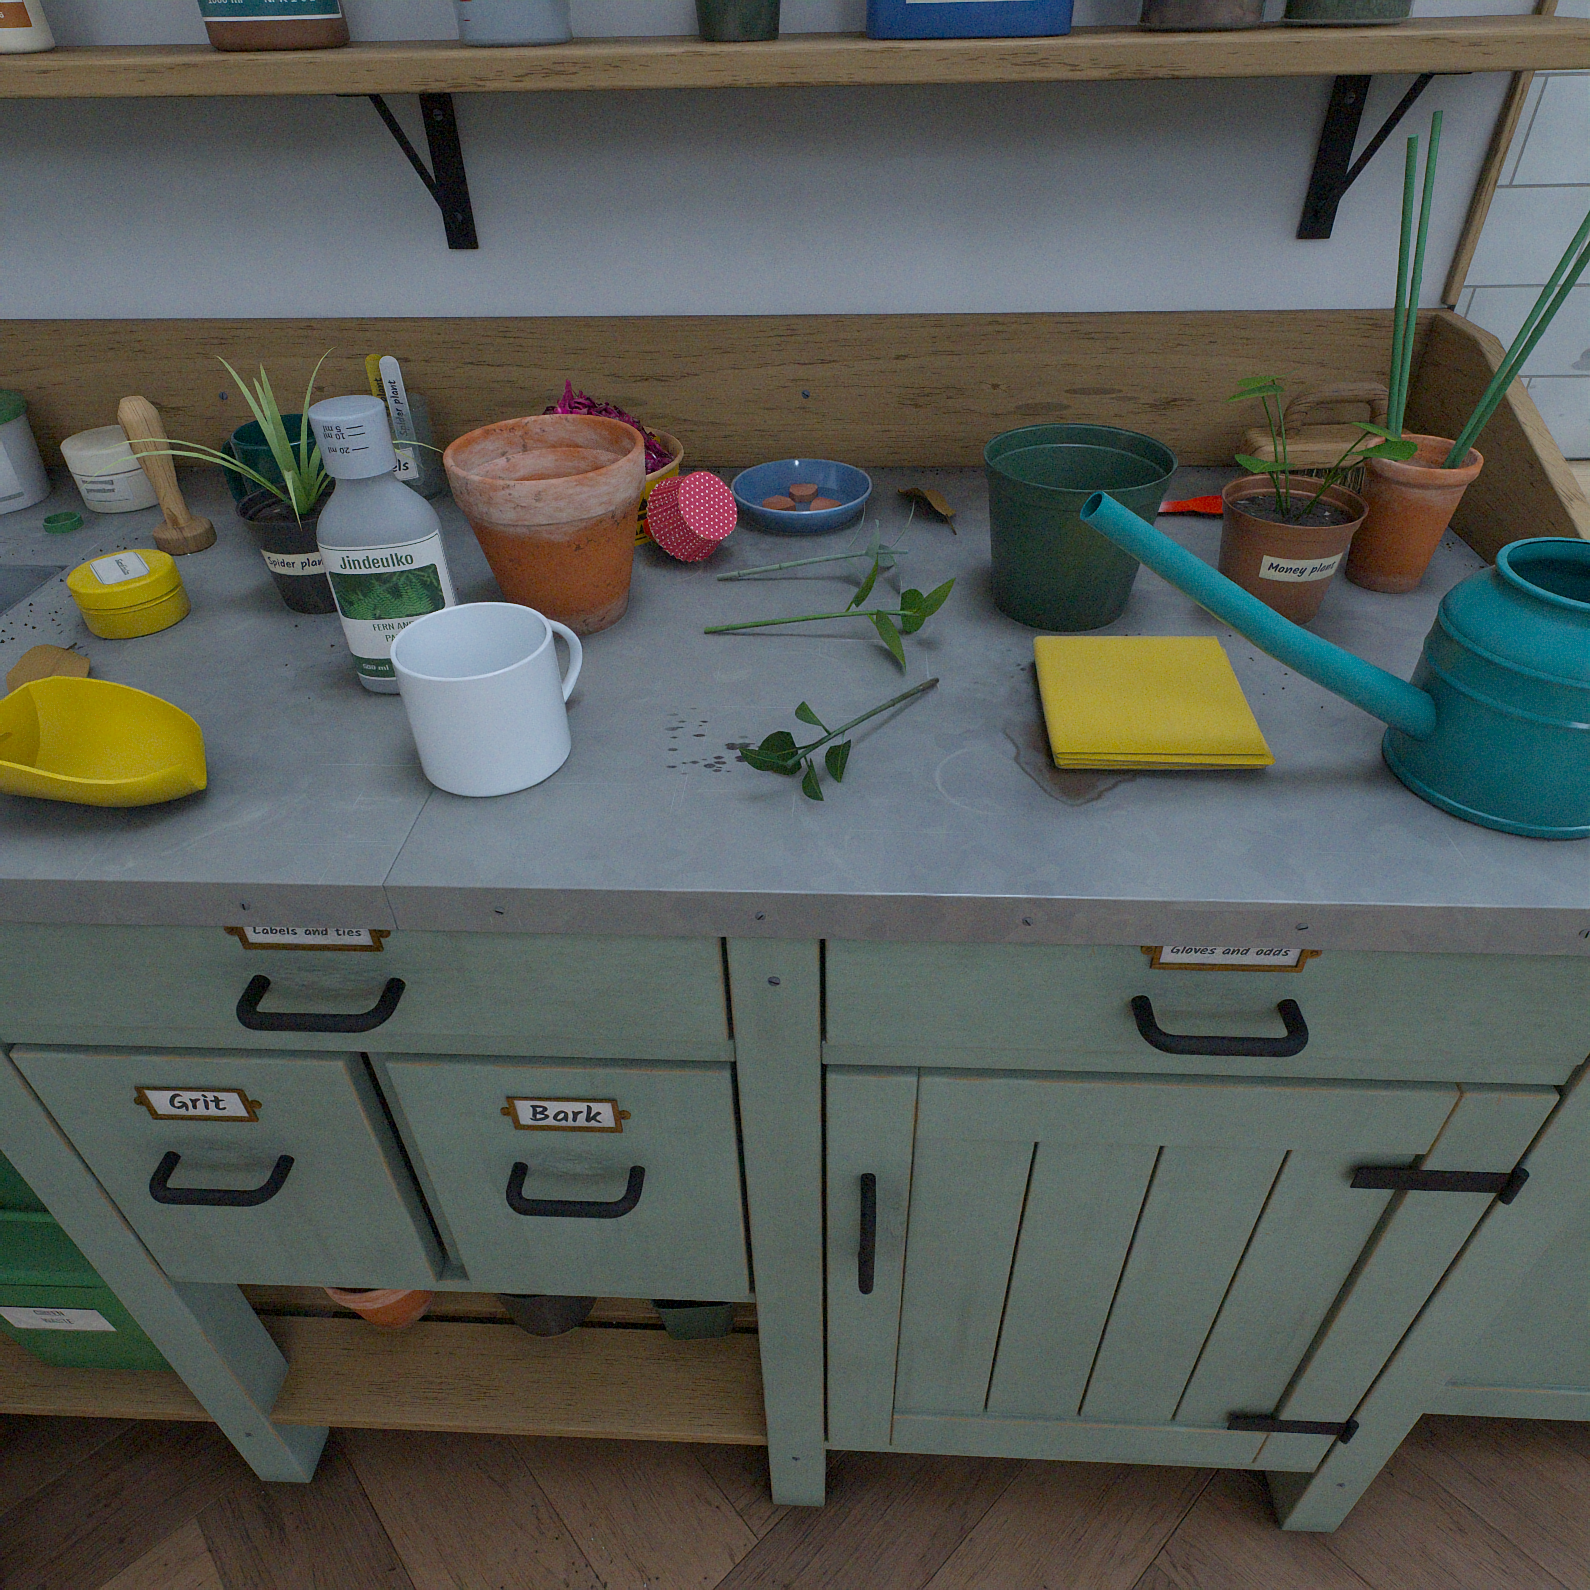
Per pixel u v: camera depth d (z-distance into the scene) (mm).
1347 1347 871
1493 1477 1138
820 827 599
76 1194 824
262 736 682
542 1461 1166
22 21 765
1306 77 846
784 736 628
